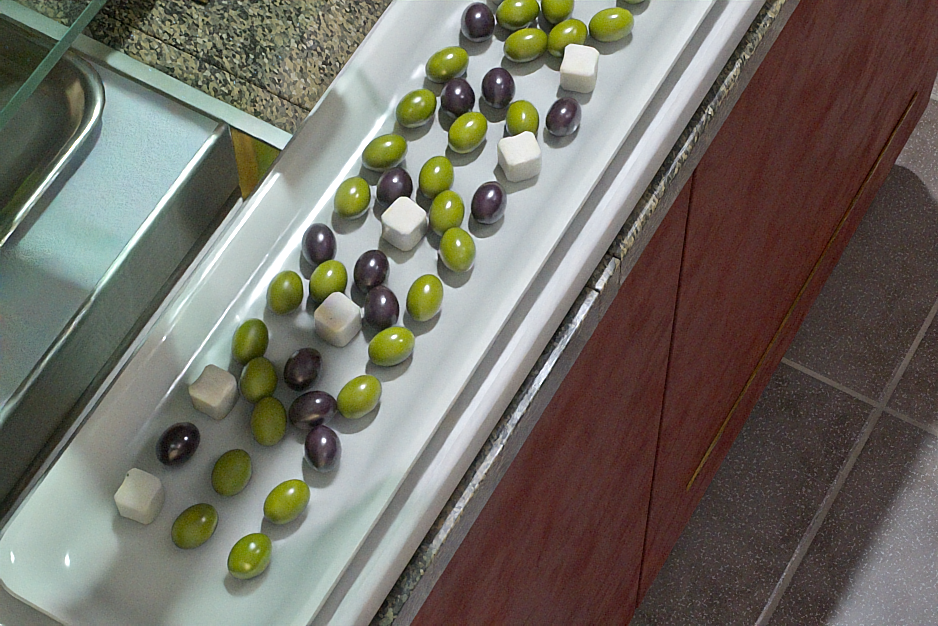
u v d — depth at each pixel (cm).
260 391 94.1
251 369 94.3
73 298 95.9
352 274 98.3
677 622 189.6
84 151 99.7
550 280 98.5
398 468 92.1
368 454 93.9
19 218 96.5
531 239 98.3
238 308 97.5
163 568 91.4
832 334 203.3
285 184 99.5
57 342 95.0
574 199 98.5
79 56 100.9
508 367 96.4
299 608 89.2
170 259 101.3
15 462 96.0
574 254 99.1
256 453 94.0
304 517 92.5
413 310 96.1
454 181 100.6
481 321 96.0
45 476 94.1
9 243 97.3
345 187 98.7
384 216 98.0
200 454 94.0
